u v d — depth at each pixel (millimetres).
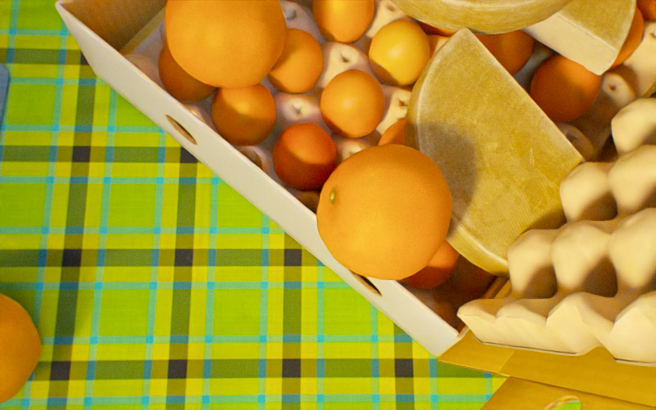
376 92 422
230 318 440
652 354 237
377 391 431
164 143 468
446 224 340
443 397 431
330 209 344
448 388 432
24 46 483
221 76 391
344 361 435
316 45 436
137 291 443
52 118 471
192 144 440
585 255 301
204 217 456
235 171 418
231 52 381
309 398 429
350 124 424
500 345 336
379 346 437
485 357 385
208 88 438
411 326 415
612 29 400
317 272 448
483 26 384
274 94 448
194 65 390
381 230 326
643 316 232
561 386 307
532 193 369
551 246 324
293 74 430
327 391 430
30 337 401
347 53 448
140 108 463
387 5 455
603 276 299
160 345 435
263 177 384
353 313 442
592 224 309
